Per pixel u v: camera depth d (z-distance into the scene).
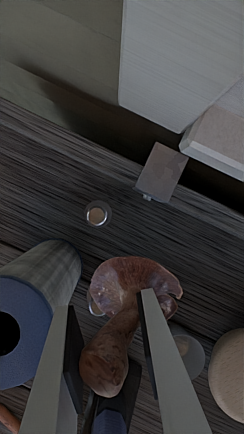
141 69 0.262
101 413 0.439
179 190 0.419
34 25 0.308
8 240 0.488
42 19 0.291
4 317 0.356
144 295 0.156
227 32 0.171
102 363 0.139
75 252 0.472
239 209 0.808
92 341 0.148
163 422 0.110
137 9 0.187
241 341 0.440
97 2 0.220
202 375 0.501
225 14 0.158
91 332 0.496
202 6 0.160
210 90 0.243
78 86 0.433
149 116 0.374
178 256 0.493
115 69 0.317
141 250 0.492
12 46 0.406
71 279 0.375
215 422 0.504
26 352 0.248
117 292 0.178
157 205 0.489
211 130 0.327
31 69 0.453
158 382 0.121
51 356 0.138
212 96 0.251
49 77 0.451
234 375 0.440
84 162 0.445
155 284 0.176
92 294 0.185
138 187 0.415
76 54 0.325
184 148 0.352
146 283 0.174
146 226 0.490
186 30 0.185
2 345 0.311
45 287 0.273
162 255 0.492
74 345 0.149
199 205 0.420
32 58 0.414
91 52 0.307
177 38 0.197
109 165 0.416
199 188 0.784
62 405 0.126
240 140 0.328
